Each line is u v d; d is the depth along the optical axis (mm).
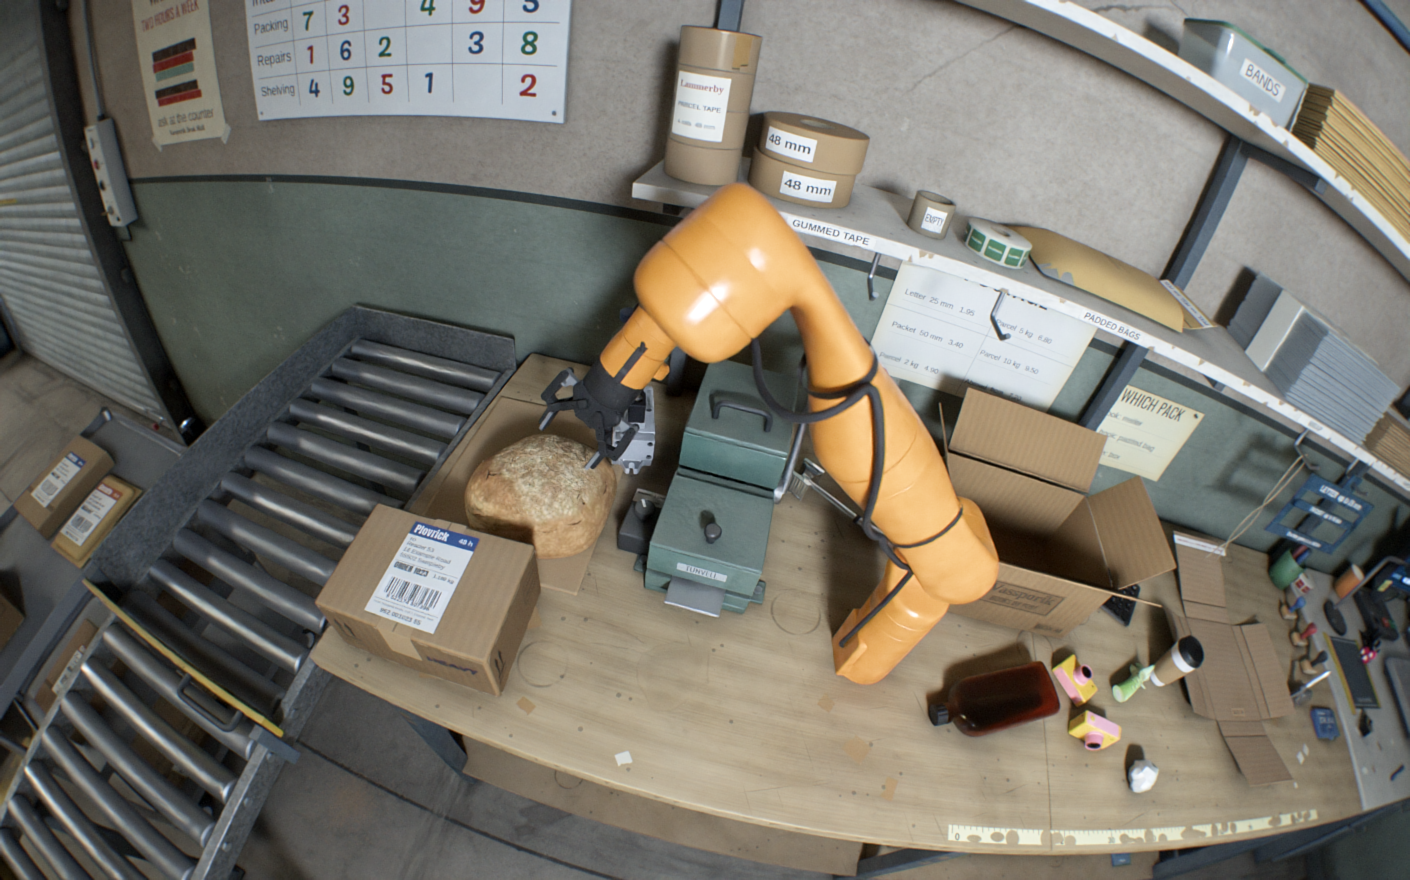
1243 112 367
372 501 892
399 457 1674
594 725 655
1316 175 373
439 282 1178
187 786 940
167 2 738
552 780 1184
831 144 593
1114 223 736
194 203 1164
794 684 729
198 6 754
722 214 317
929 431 1128
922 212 629
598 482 861
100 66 862
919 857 844
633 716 671
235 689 621
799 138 596
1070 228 771
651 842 1240
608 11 733
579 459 865
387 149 974
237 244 1234
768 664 749
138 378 1829
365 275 1212
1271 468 895
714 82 564
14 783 363
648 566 770
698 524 763
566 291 1121
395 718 1375
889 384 401
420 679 660
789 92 767
